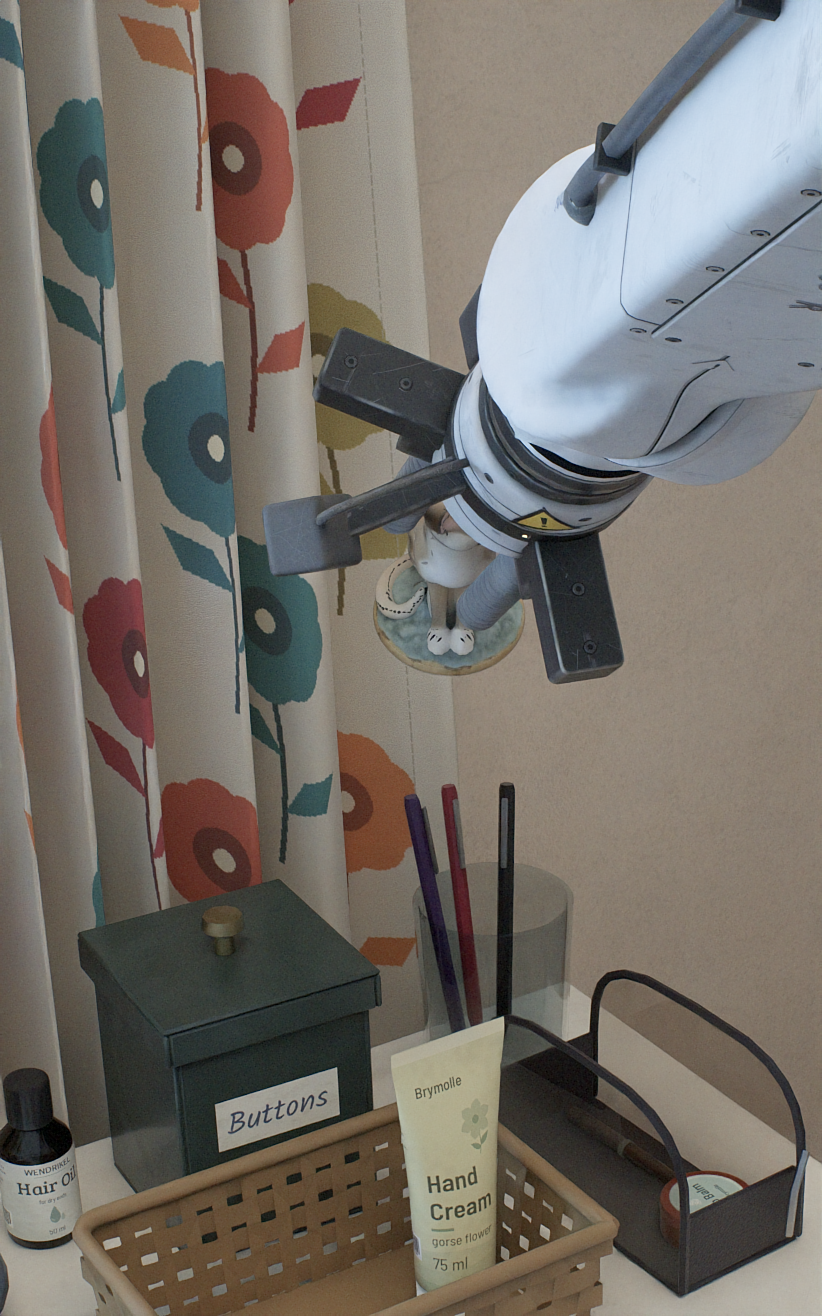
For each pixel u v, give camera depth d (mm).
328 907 1166
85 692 1118
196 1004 997
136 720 1085
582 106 1232
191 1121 1003
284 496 1092
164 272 1046
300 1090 1026
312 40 1070
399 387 767
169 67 1003
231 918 1030
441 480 759
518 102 1210
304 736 1135
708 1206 990
